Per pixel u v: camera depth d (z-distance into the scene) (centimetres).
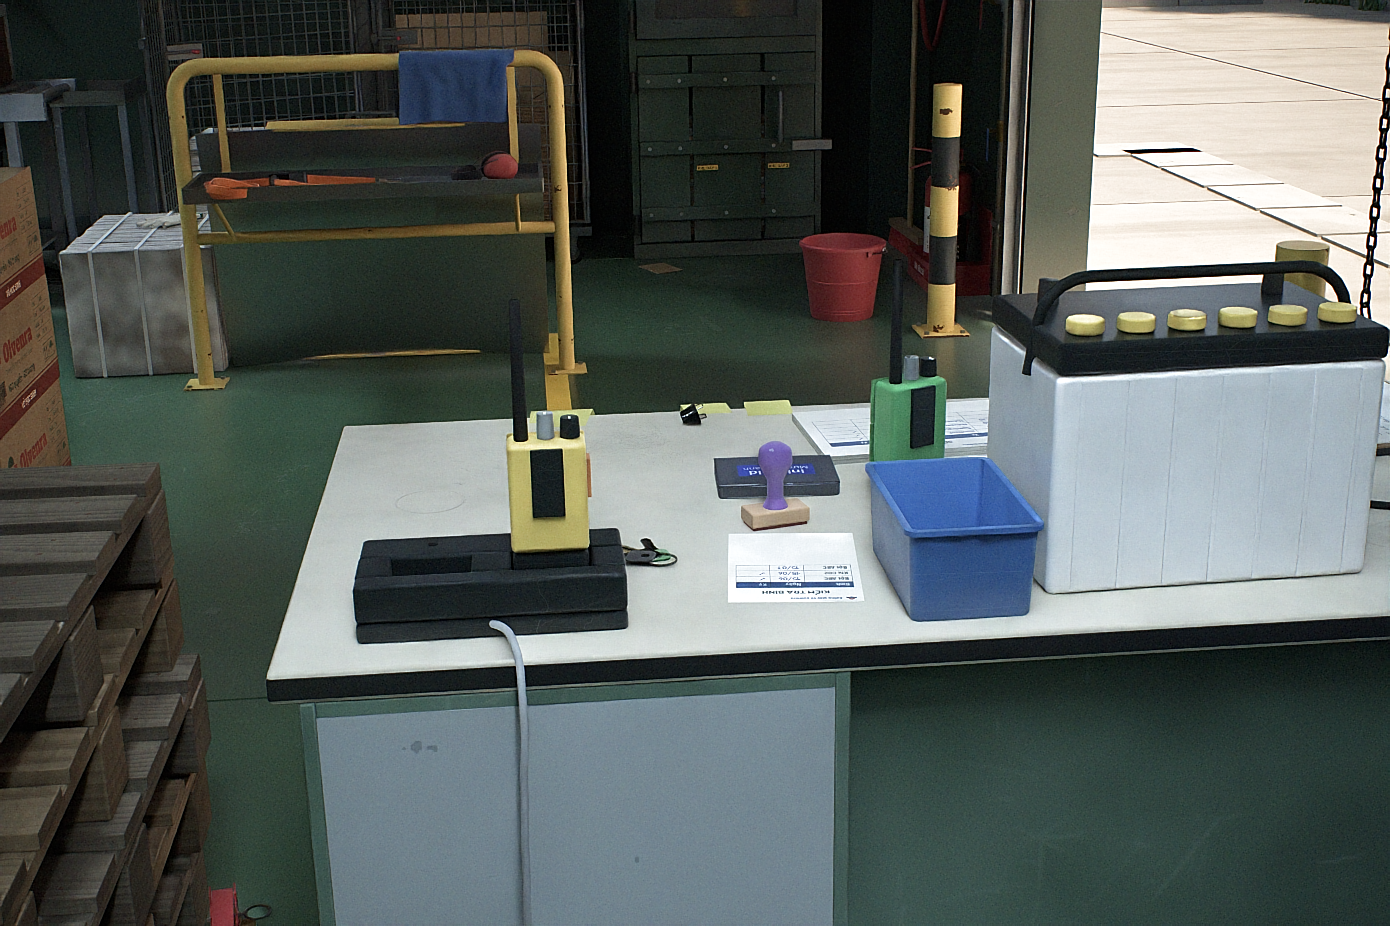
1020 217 572.5
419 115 507.2
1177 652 133.7
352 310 544.7
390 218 527.1
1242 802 138.6
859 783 134.6
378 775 125.6
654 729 126.7
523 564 128.4
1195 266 132.9
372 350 554.1
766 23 669.0
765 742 127.9
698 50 672.1
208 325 523.0
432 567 131.4
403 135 511.5
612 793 128.0
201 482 441.3
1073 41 558.6
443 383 525.9
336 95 719.0
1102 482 130.7
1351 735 137.6
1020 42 559.4
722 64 673.7
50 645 180.3
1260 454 131.7
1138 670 133.8
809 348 558.2
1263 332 129.1
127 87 613.0
